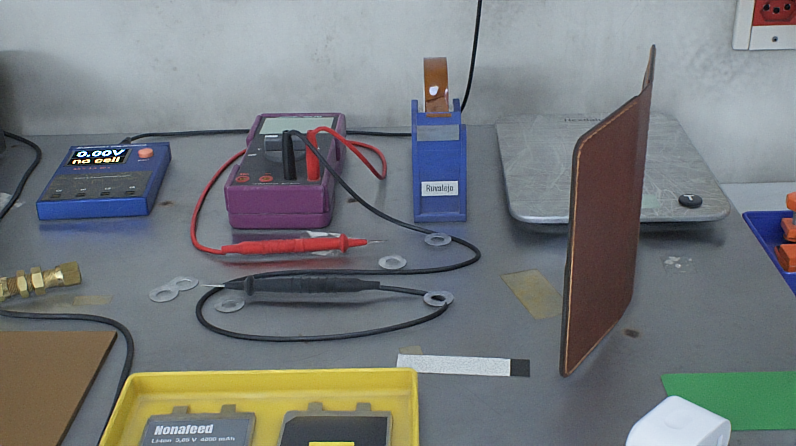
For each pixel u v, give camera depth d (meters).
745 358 0.614
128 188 0.822
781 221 0.853
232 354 0.635
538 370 0.610
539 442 0.550
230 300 0.693
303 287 0.690
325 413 0.567
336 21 0.934
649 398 0.582
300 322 0.666
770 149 0.989
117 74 0.959
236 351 0.638
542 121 0.929
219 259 0.747
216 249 0.750
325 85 0.963
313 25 0.936
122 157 0.880
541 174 0.823
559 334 0.644
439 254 0.744
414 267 0.728
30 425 0.568
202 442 0.545
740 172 1.001
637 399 0.581
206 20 0.934
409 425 0.559
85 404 0.593
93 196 0.810
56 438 0.557
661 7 0.925
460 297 0.689
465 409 0.578
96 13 0.932
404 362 0.620
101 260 0.751
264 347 0.641
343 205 0.824
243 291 0.704
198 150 0.938
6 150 0.953
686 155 0.849
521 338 0.641
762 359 0.613
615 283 0.631
